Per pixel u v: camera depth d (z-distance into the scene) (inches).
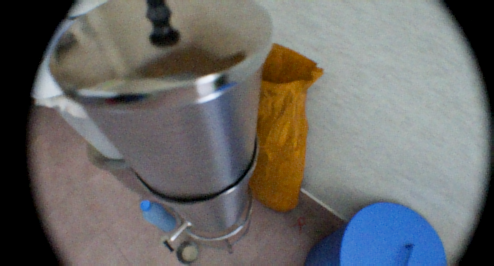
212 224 21.71
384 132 19.91
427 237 20.64
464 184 17.03
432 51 12.91
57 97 16.29
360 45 16.14
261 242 35.94
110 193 38.39
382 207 22.53
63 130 45.85
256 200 40.35
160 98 5.96
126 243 33.55
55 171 39.48
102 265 30.85
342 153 25.65
